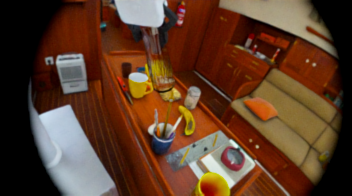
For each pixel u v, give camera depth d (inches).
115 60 37.56
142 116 24.03
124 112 24.58
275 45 74.06
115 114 30.26
